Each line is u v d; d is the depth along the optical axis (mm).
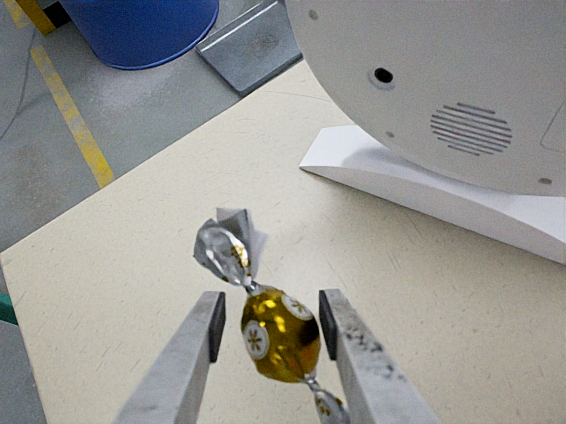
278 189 271
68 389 237
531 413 189
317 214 257
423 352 210
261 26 1668
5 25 2045
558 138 154
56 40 1904
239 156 290
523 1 120
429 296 221
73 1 1460
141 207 286
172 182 291
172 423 83
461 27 136
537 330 204
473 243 230
